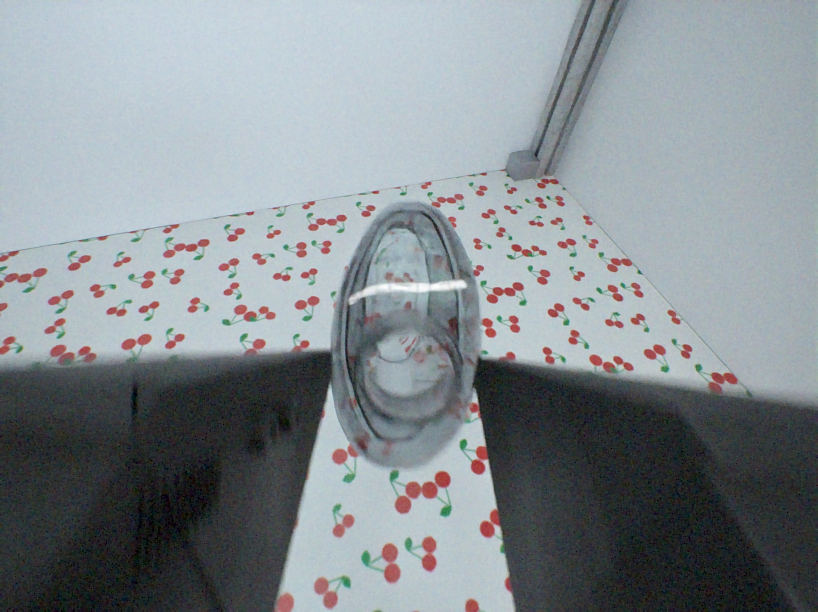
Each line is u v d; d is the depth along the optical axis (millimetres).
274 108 519
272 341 492
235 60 463
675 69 488
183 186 559
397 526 382
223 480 50
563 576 57
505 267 591
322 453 417
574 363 501
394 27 492
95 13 394
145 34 419
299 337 498
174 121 491
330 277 558
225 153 543
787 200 413
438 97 583
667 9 481
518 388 83
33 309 497
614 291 577
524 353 505
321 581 353
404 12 483
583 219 667
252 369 58
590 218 670
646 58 519
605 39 556
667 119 512
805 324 423
